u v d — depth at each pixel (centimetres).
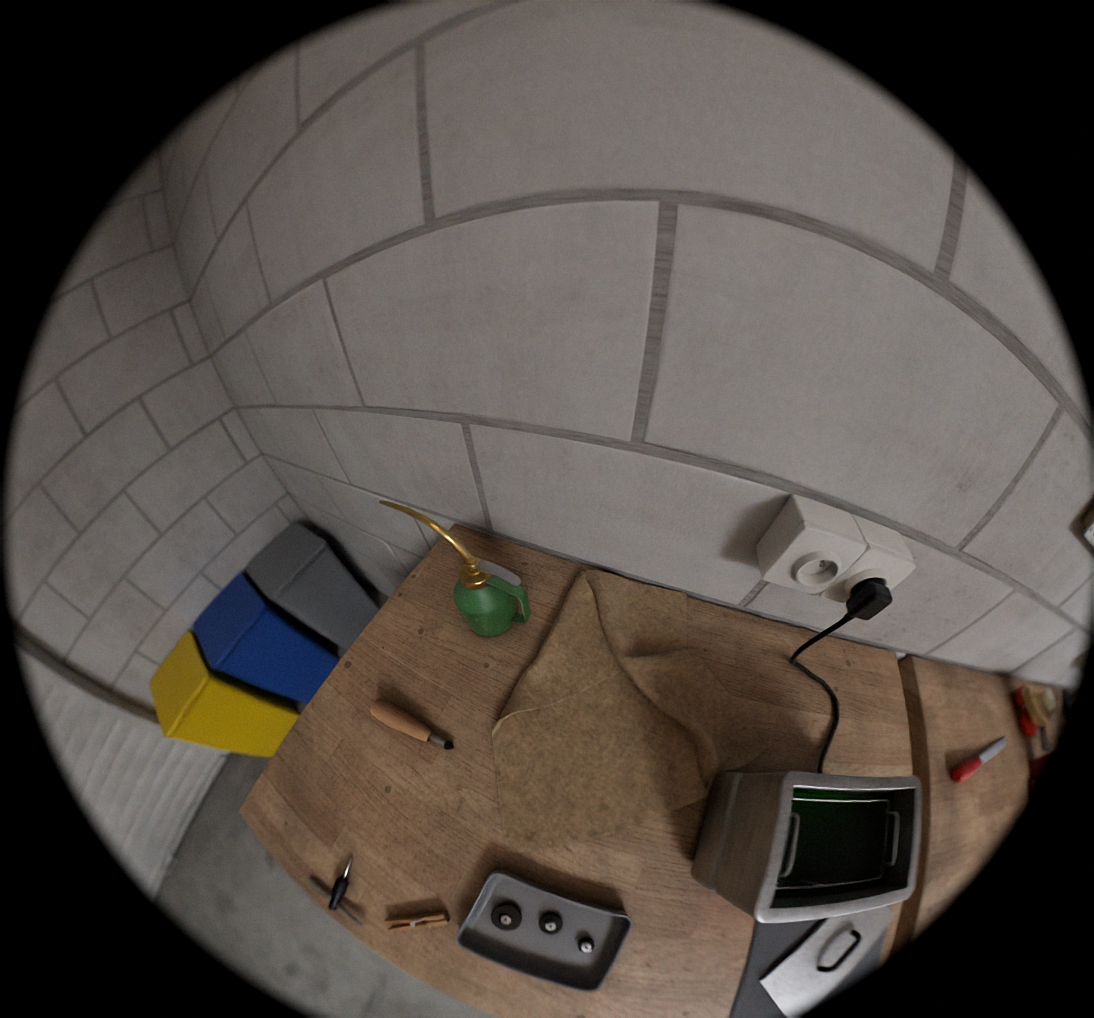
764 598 34.4
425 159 13.0
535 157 12.1
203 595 67.8
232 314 34.9
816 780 12.1
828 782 11.7
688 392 22.0
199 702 45.8
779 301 14.0
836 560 19.4
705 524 30.8
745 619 36.5
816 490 22.0
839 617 30.2
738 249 12.9
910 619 23.7
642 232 14.6
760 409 20.1
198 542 64.7
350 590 110.9
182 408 48.9
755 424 21.1
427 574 43.6
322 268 23.7
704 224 12.6
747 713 27.1
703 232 13.0
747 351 17.6
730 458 24.3
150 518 45.2
